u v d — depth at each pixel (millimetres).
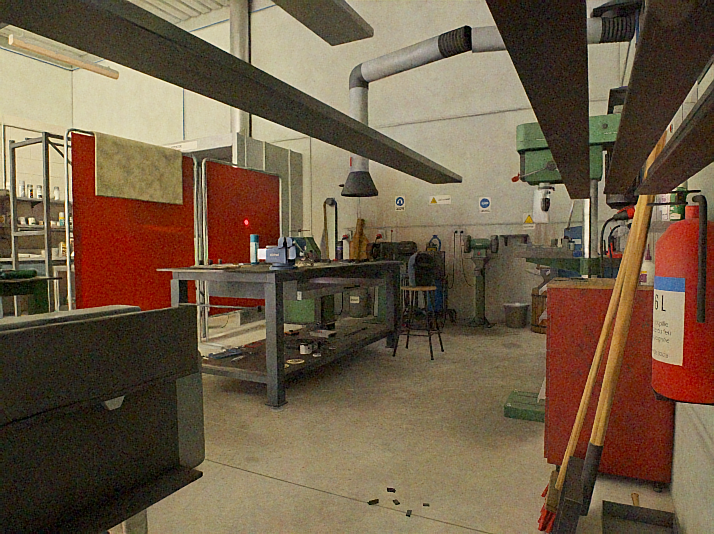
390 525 1604
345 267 3351
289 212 6868
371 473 1989
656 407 1755
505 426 2497
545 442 1959
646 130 413
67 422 337
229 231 4991
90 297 3586
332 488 1863
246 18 7341
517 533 1543
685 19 207
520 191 5768
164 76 277
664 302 1057
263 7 7380
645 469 1780
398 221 6515
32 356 287
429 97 6230
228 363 3117
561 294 1893
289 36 7182
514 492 1811
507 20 212
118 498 371
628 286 1233
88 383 321
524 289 5802
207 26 7868
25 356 283
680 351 1025
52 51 4744
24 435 309
